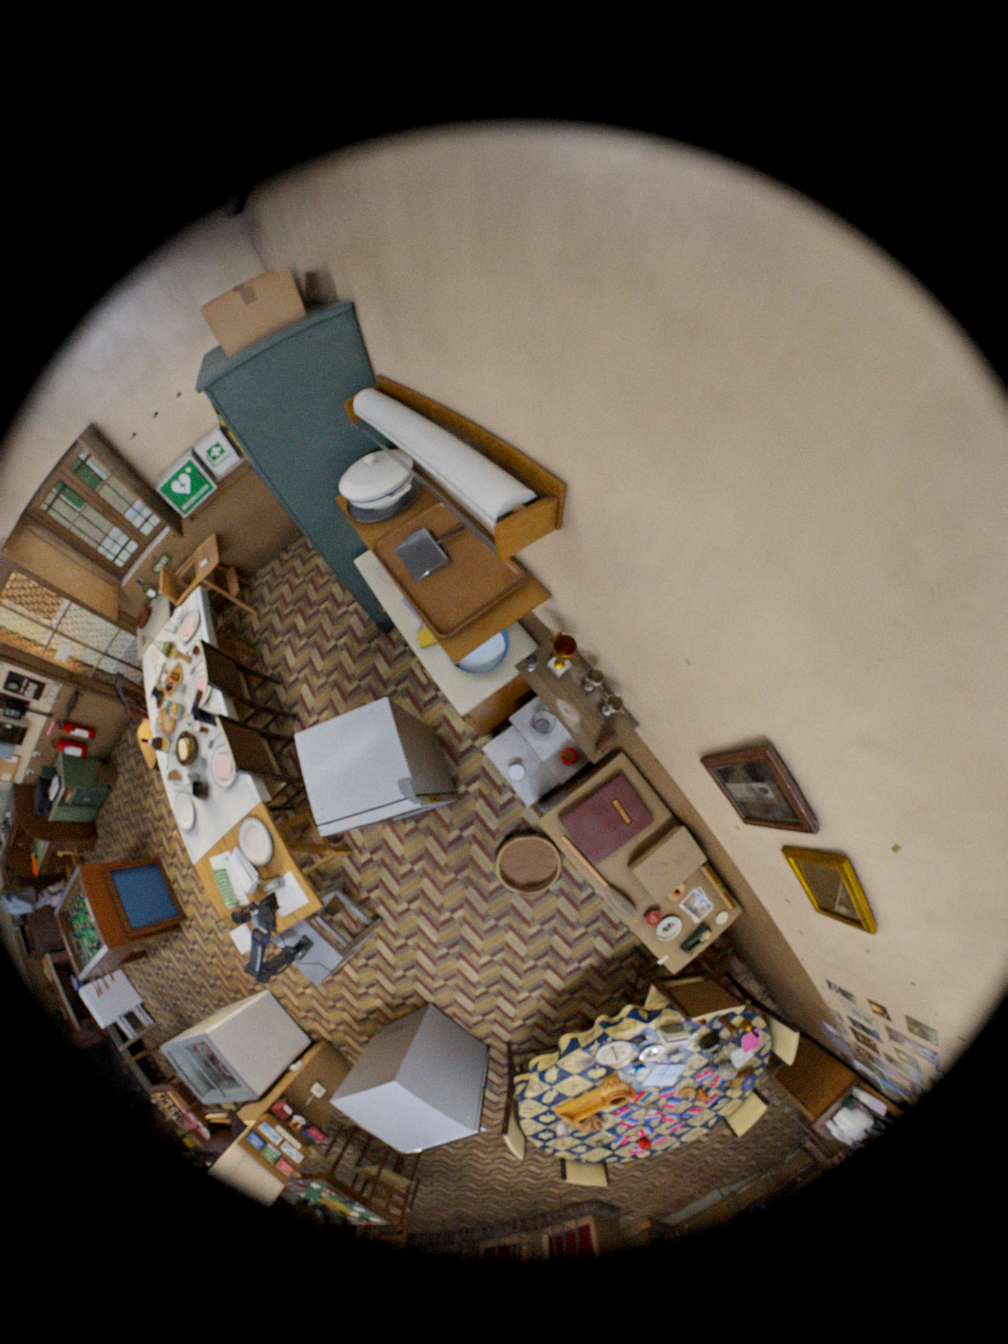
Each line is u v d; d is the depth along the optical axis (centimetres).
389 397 76.1
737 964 167.8
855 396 11.7
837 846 45.4
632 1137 73.8
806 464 21.2
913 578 16.9
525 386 45.0
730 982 163.6
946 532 11.3
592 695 108.7
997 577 8.0
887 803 30.4
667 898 118.1
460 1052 133.8
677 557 49.2
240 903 118.2
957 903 16.5
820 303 7.6
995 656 10.3
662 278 15.1
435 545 104.8
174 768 136.1
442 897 190.8
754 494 29.7
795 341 12.2
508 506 62.3
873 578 21.6
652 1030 101.9
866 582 22.7
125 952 102.5
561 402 42.7
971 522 8.5
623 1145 71.5
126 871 139.3
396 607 146.6
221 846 126.2
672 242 10.7
